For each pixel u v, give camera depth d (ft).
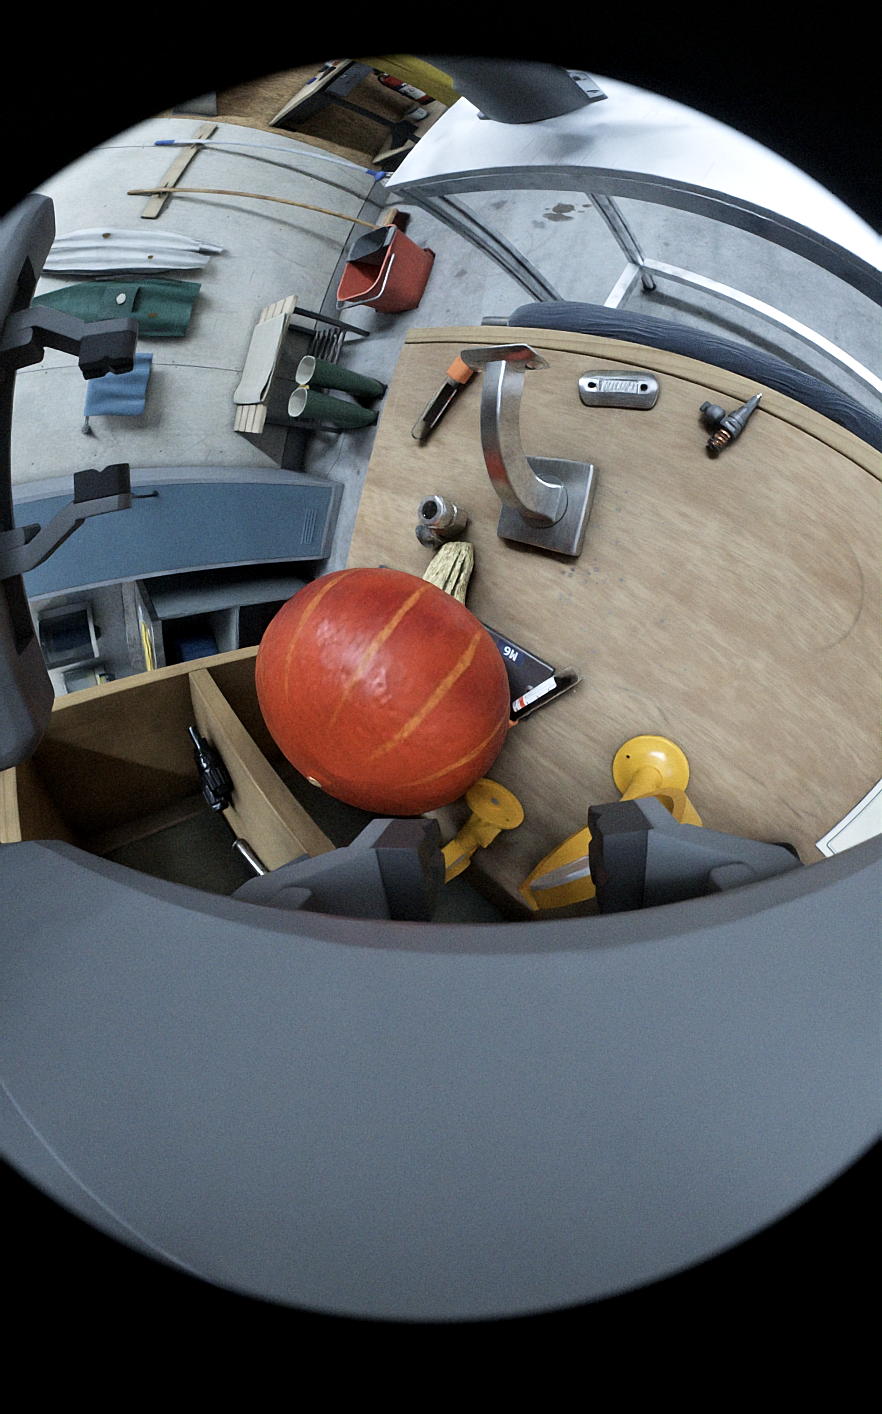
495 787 1.020
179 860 1.008
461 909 1.183
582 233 1.808
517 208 1.962
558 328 0.665
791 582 0.463
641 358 0.496
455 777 0.608
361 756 0.565
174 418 3.787
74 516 0.231
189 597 4.626
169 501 3.498
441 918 1.137
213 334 3.278
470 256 2.675
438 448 0.883
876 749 0.381
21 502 2.076
